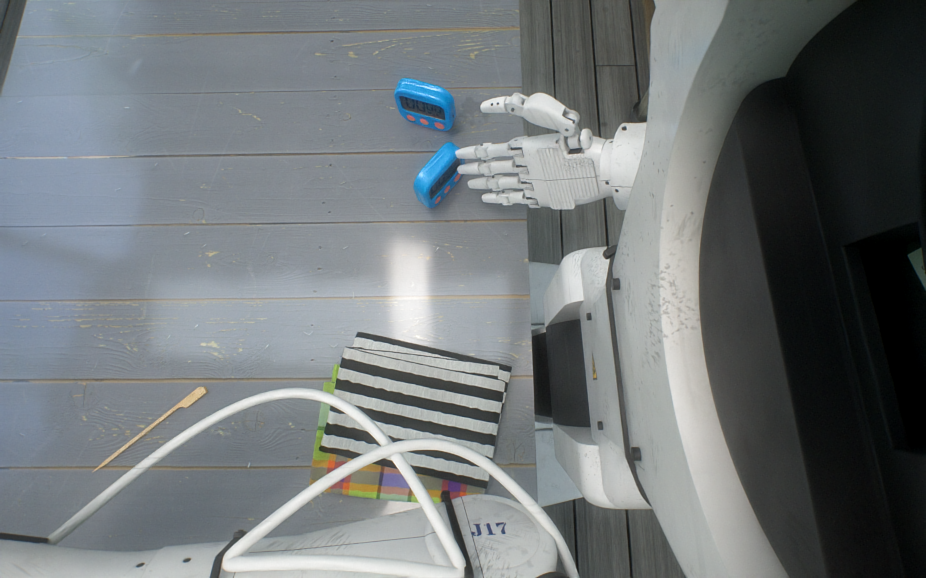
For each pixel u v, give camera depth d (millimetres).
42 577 211
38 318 529
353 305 528
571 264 348
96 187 569
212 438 495
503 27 618
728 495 113
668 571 1146
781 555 90
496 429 483
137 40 621
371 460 263
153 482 485
